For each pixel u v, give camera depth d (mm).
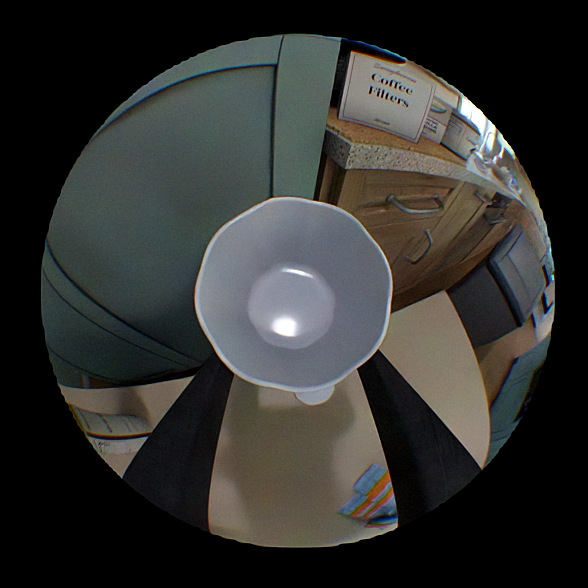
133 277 243
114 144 83
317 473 171
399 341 261
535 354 550
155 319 364
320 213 92
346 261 108
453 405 213
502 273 495
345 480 166
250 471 166
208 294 83
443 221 461
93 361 375
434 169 229
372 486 150
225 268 96
